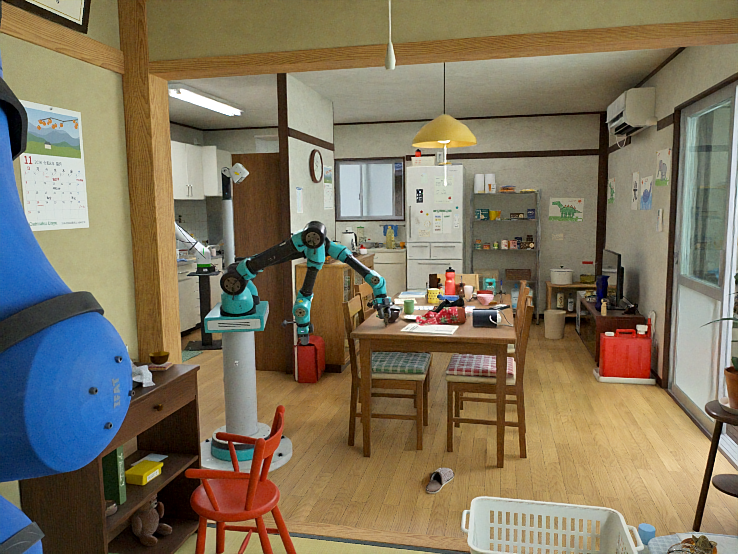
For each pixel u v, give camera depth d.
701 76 3.569
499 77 4.805
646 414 3.783
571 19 2.002
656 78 4.598
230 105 5.752
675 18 1.934
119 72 2.337
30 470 0.320
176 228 5.634
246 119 6.875
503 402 2.987
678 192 4.108
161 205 2.448
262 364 4.917
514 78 4.850
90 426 0.327
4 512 0.398
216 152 6.936
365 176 7.411
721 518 2.524
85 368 0.324
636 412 3.822
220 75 2.396
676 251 4.155
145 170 2.399
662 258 4.367
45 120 1.975
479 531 2.211
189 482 2.442
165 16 2.314
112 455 1.994
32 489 1.871
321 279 4.729
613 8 1.970
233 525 2.516
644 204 4.918
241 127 7.541
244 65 2.260
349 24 2.164
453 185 6.380
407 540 2.384
